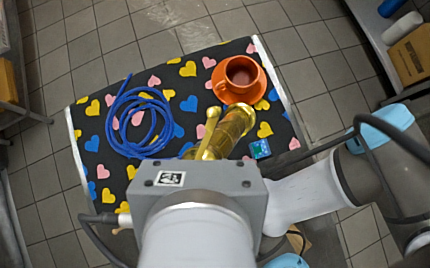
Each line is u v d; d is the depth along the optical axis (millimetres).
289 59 1544
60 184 1415
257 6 1600
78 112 554
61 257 1348
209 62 575
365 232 1401
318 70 1541
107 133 535
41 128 1461
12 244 1294
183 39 1552
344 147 221
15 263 1261
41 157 1434
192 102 564
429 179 158
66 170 1427
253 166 163
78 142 549
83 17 1580
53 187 1410
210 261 83
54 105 1483
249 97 555
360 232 1401
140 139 552
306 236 529
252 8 1596
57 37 1557
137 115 559
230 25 1572
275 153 552
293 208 262
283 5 1607
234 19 1579
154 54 1535
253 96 554
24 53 1539
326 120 1494
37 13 1589
